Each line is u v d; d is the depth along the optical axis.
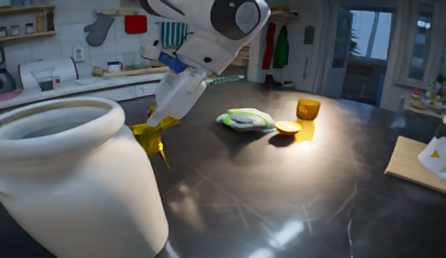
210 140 0.572
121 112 0.187
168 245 0.247
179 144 0.545
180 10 0.254
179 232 0.273
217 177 0.413
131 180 0.176
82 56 1.306
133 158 0.190
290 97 1.053
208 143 0.555
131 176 0.177
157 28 1.649
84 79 1.086
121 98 1.113
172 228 0.280
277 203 0.338
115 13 1.338
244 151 0.517
